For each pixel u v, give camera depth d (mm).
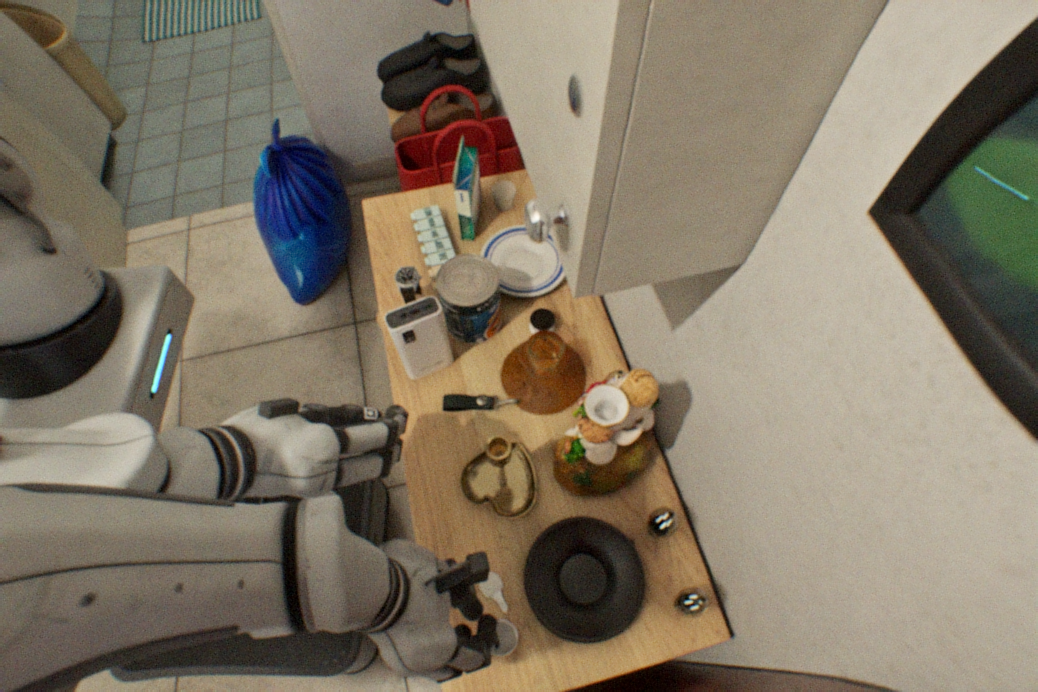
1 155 525
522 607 669
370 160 2084
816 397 415
